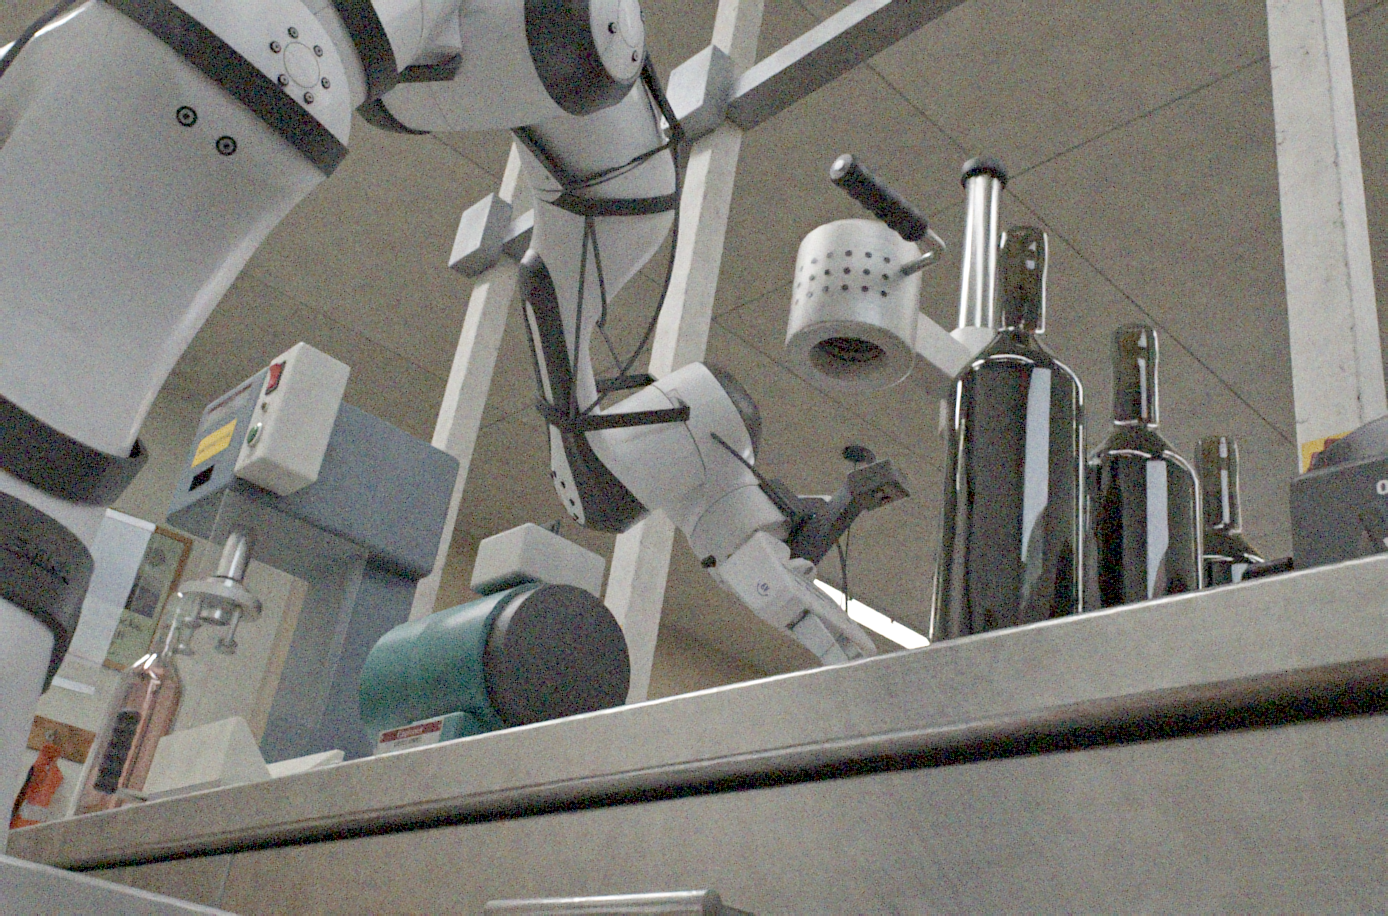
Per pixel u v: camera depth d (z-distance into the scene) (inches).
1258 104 137.12
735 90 88.29
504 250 106.41
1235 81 134.83
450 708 39.12
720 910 21.57
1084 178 150.26
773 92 86.91
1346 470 22.64
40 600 19.83
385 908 31.21
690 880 24.20
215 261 22.49
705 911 21.34
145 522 74.95
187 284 22.24
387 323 197.64
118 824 43.47
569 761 27.02
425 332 198.44
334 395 71.53
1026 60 136.08
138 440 23.17
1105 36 131.97
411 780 31.20
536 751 28.01
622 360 197.95
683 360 80.78
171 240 21.63
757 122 89.59
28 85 21.96
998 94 140.73
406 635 42.17
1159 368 181.13
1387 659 16.01
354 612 74.84
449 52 32.93
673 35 139.52
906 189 155.93
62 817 199.19
